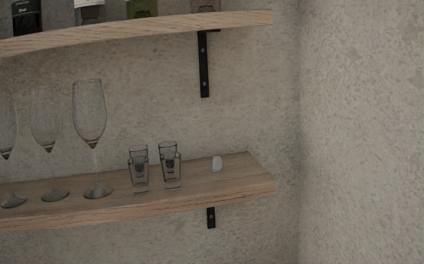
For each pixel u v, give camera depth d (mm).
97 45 886
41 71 867
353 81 728
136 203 742
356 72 713
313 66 911
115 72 905
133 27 685
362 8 666
